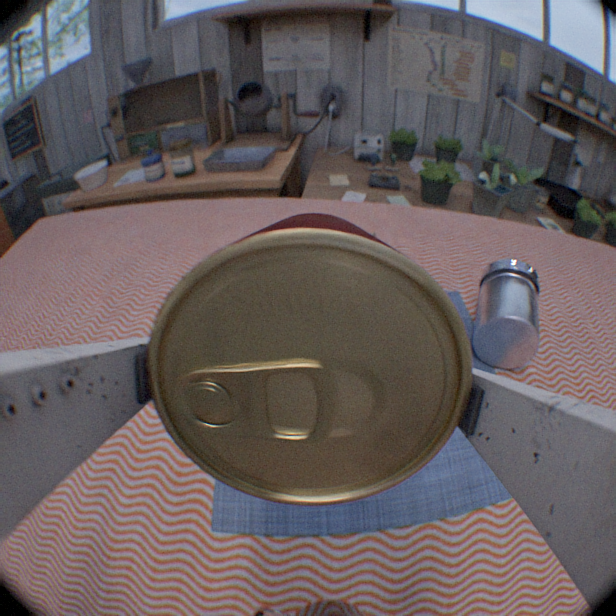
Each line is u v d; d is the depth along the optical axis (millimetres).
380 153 1102
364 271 63
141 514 216
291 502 82
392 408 73
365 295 64
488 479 234
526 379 314
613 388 278
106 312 413
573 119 906
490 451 58
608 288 433
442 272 462
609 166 987
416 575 178
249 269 63
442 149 1052
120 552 180
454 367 69
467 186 978
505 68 860
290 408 73
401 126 1169
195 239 545
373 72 1014
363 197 867
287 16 859
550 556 154
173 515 220
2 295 458
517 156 1143
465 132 1129
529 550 168
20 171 1345
